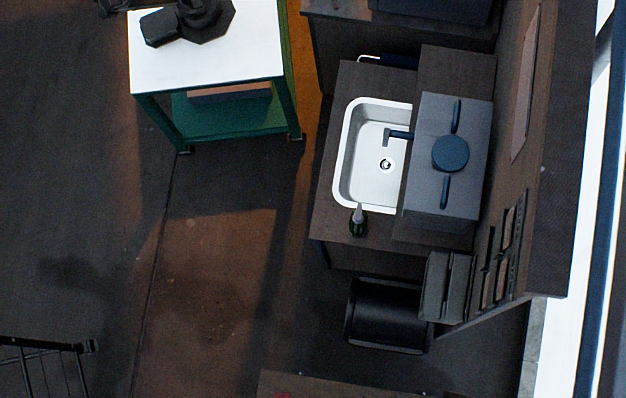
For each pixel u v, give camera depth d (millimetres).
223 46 2775
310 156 3564
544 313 3296
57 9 3743
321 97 3623
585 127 1407
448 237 2412
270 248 3476
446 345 3372
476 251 2320
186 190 3538
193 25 2743
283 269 3455
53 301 3434
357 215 2506
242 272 3454
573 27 1449
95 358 3377
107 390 3346
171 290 3441
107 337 3398
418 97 2509
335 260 3363
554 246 1362
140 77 2755
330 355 3371
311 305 3419
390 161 2833
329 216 2674
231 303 3425
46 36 3713
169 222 3507
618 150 1121
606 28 2617
